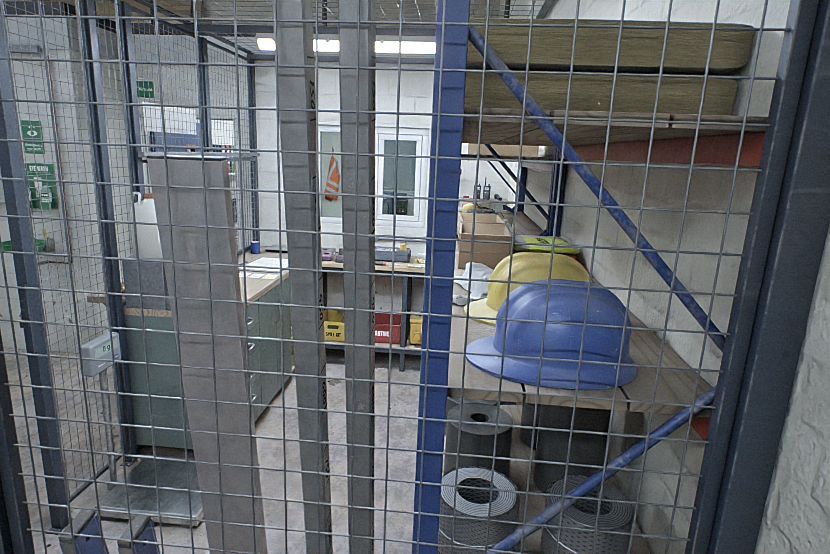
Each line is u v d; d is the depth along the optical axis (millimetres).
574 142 1413
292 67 628
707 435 690
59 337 4471
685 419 724
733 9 838
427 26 7371
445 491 985
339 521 2579
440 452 726
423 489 776
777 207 602
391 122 4374
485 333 1015
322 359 807
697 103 801
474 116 619
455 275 1489
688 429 680
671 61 784
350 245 713
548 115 677
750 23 785
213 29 3312
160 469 2804
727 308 802
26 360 4296
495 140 1516
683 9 1033
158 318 2811
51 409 2342
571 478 1041
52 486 2397
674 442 958
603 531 730
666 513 974
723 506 679
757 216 605
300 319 765
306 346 780
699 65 782
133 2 7527
